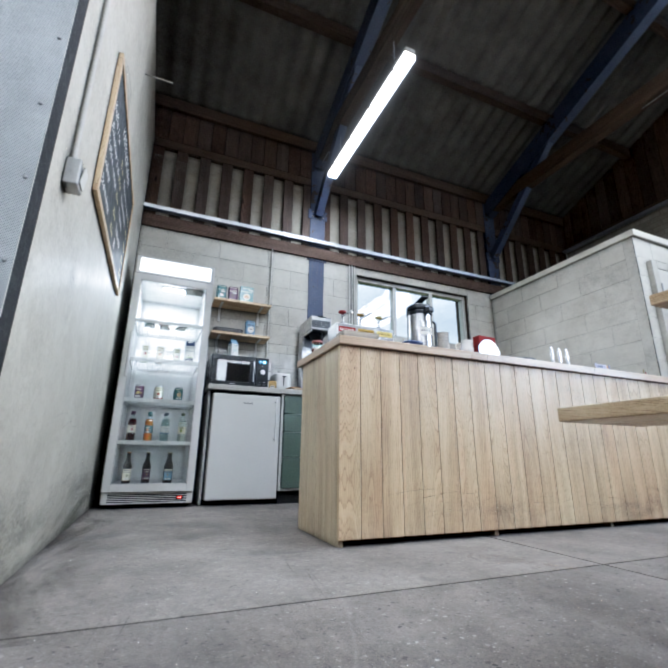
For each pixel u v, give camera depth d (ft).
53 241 4.170
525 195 17.677
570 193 20.659
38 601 3.500
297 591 3.835
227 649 2.670
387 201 17.452
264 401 11.344
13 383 3.553
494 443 7.082
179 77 14.279
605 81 16.400
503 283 18.697
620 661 2.569
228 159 15.007
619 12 14.439
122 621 3.100
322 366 7.068
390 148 17.451
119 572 4.389
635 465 8.309
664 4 13.366
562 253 21.181
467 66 15.226
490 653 2.655
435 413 6.771
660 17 14.657
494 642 2.815
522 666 2.493
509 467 7.083
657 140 17.806
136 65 8.069
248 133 15.615
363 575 4.378
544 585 4.101
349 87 13.854
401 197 17.819
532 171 17.270
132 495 9.632
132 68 7.642
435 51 14.735
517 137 17.849
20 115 3.505
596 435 8.093
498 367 7.551
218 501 11.323
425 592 3.847
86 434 7.780
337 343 6.412
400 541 6.181
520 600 3.658
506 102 16.047
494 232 19.533
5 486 3.685
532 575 4.450
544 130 16.897
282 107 15.568
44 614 3.218
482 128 17.287
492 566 4.803
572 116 16.012
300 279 14.920
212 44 13.607
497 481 6.908
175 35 13.262
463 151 17.897
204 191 14.340
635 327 12.571
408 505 6.175
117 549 5.453
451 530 6.347
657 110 17.734
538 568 4.738
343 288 15.526
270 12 12.791
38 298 3.929
